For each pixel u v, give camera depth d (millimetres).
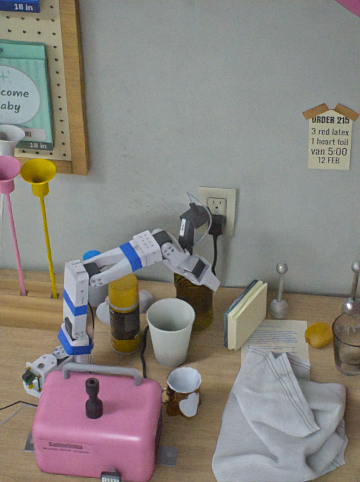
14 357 2005
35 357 2005
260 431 1848
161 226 2095
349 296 2156
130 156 1991
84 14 1806
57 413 1739
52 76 1866
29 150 1979
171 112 1916
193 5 1770
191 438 1865
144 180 2025
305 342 2017
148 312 1944
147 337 2045
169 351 1950
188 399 1862
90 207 2085
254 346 2016
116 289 1907
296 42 1792
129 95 1902
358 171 1951
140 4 1781
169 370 1983
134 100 1908
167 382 1860
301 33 1780
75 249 2163
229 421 1887
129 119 1937
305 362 1984
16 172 1790
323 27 1768
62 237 2145
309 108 1875
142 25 1807
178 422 1891
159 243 1845
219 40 1808
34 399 1929
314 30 1774
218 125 1922
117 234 2122
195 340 2040
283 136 1920
